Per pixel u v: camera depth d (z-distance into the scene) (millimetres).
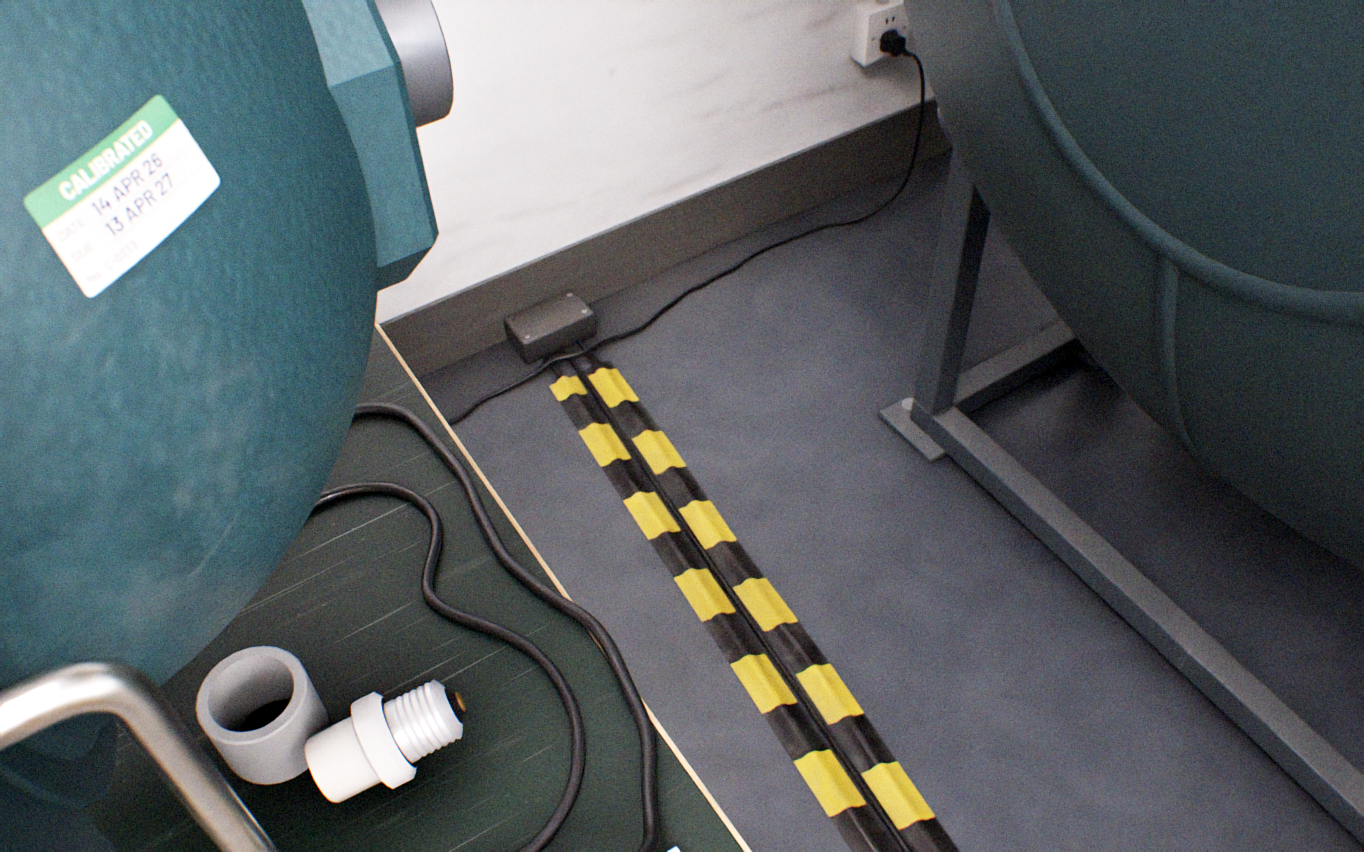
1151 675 1321
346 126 285
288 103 254
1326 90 520
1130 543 1451
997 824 1209
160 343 222
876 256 1852
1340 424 656
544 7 1435
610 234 1732
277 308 251
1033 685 1320
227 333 237
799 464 1561
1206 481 1514
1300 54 520
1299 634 1348
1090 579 1391
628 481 1542
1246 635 1351
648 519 1502
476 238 1608
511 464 1580
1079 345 1661
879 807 1220
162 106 217
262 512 273
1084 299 833
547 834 442
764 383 1667
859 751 1271
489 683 494
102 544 228
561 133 1574
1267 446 747
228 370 240
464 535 549
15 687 181
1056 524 1416
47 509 214
